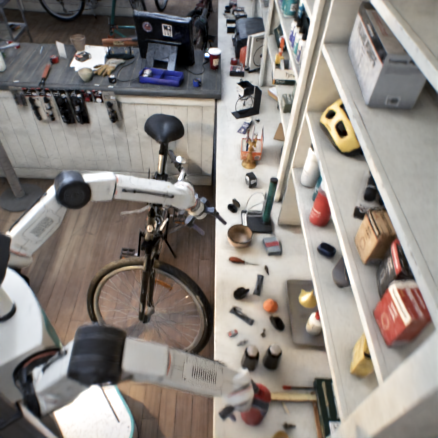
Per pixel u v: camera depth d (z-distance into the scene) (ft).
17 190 10.036
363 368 3.338
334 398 4.381
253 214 6.449
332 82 4.516
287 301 5.387
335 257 4.392
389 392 2.422
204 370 2.903
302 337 5.015
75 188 3.940
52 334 3.766
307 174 5.056
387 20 2.670
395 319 2.575
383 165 2.782
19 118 9.512
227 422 4.308
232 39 10.855
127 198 4.320
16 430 4.245
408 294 2.528
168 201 4.564
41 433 4.648
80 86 8.776
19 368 3.353
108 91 8.782
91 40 17.218
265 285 5.554
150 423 6.734
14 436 4.303
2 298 3.305
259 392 3.813
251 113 8.642
